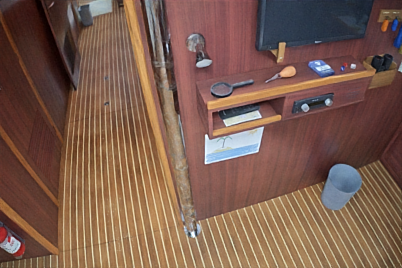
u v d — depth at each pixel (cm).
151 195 200.3
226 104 91.7
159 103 96.7
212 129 98.8
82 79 308.3
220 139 130.3
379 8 99.6
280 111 104.6
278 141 145.6
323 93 102.3
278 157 156.9
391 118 168.1
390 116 165.7
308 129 146.1
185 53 92.9
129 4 74.1
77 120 259.6
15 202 133.5
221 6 84.0
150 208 193.0
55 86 248.1
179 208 165.7
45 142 200.0
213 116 109.0
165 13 73.0
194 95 107.3
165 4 71.6
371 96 142.5
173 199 154.1
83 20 408.0
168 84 89.1
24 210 141.3
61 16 270.4
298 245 169.2
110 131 247.1
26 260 163.3
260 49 89.2
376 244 163.2
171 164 133.3
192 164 138.0
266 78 102.5
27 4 196.1
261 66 106.3
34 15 211.6
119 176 212.7
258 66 105.9
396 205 181.5
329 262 159.2
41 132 195.4
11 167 138.6
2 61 146.3
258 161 153.6
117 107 269.7
